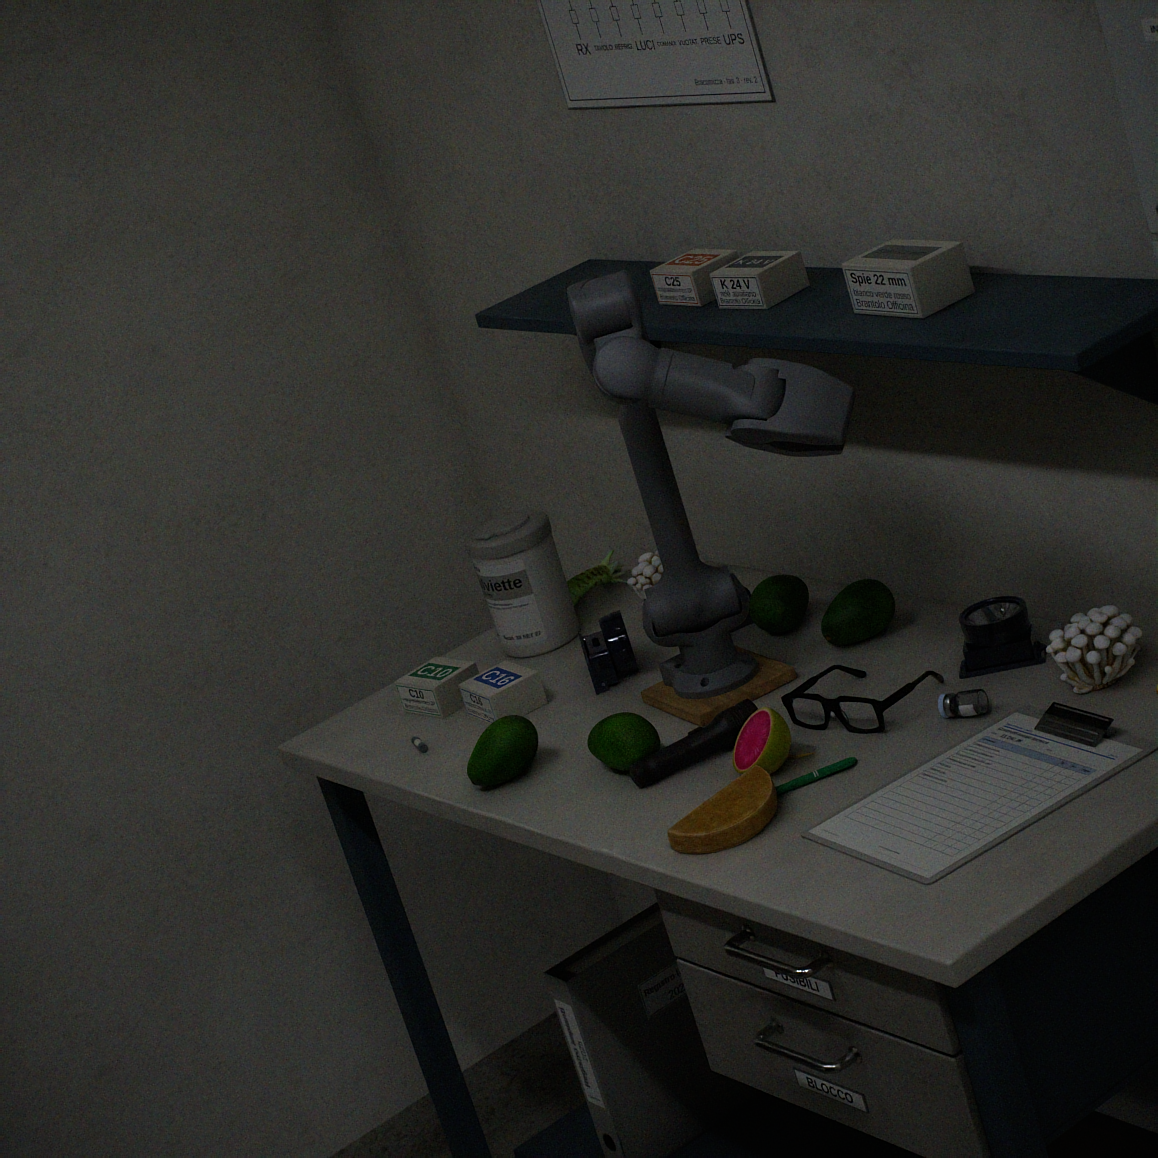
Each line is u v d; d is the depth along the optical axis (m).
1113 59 2.465
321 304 4.161
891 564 3.612
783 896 2.947
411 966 3.863
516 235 3.972
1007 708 3.209
